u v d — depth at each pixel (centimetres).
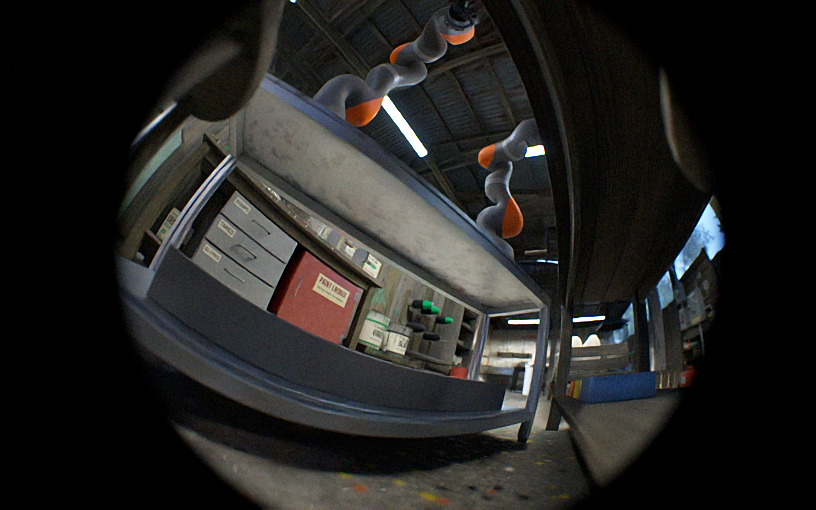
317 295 138.2
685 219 32.0
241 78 12.3
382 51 232.0
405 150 406.3
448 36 49.9
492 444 51.9
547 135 41.0
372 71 68.7
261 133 44.5
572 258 63.9
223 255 85.1
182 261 20.5
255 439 19.3
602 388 34.1
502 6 19.4
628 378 30.8
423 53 63.5
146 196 63.9
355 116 68.0
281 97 31.5
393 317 286.7
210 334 21.3
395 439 47.0
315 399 25.4
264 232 108.4
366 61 252.8
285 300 117.6
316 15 118.8
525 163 317.5
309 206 65.5
